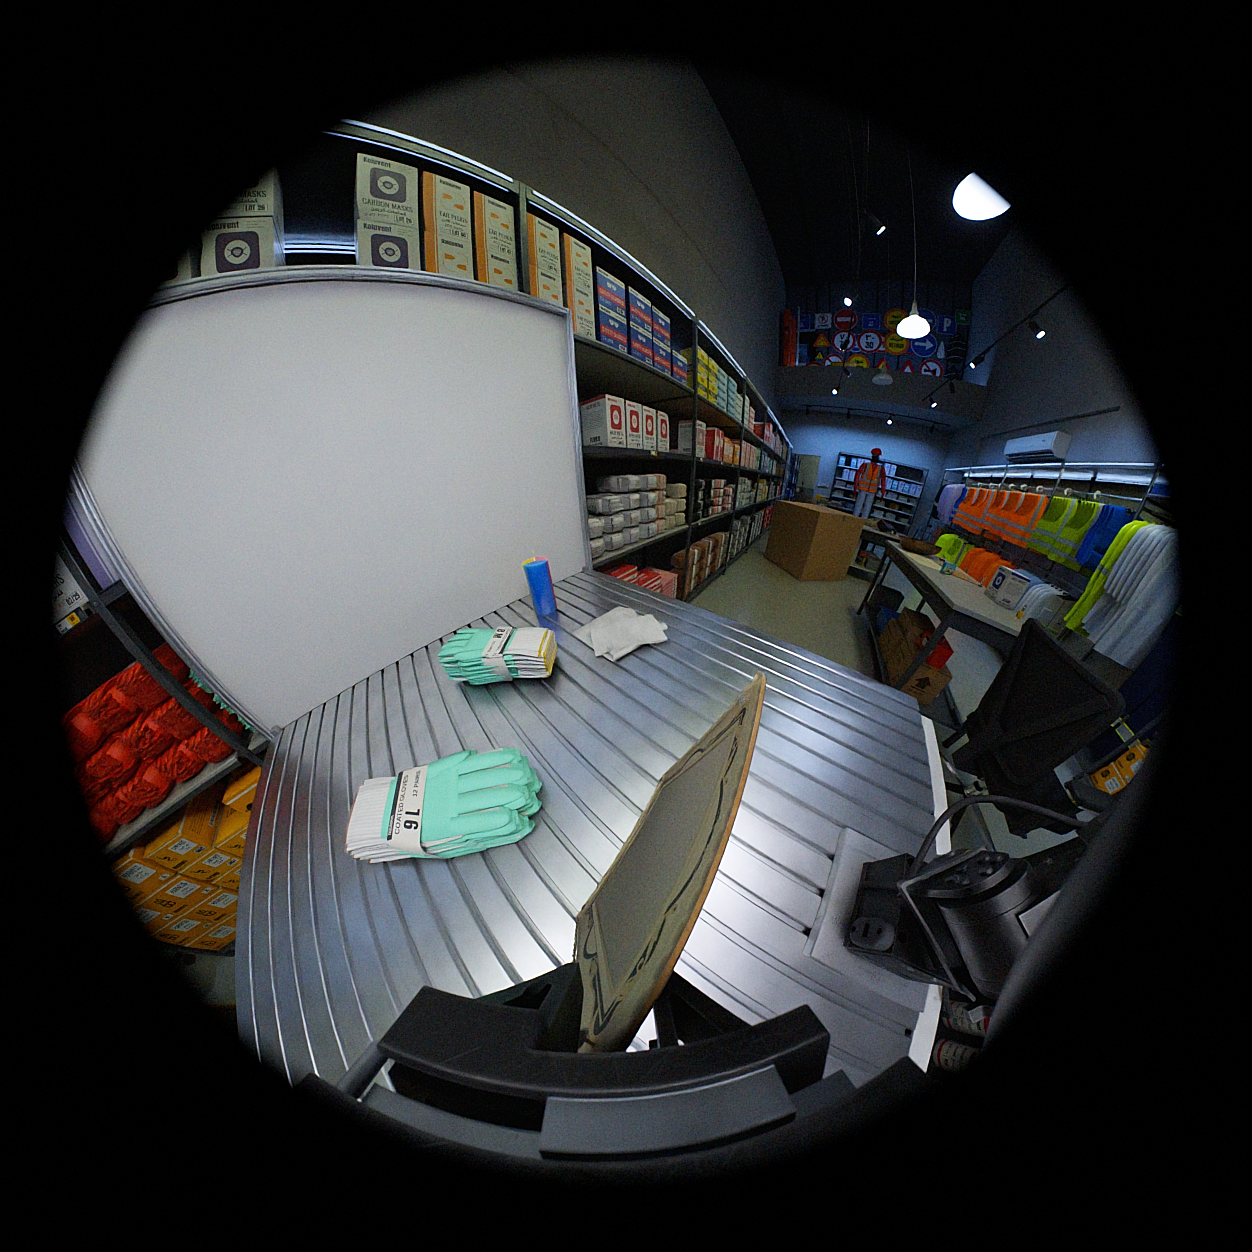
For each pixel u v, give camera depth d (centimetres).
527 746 33.2
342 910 10.3
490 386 41.7
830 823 19.6
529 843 21.8
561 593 75.2
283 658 27.7
